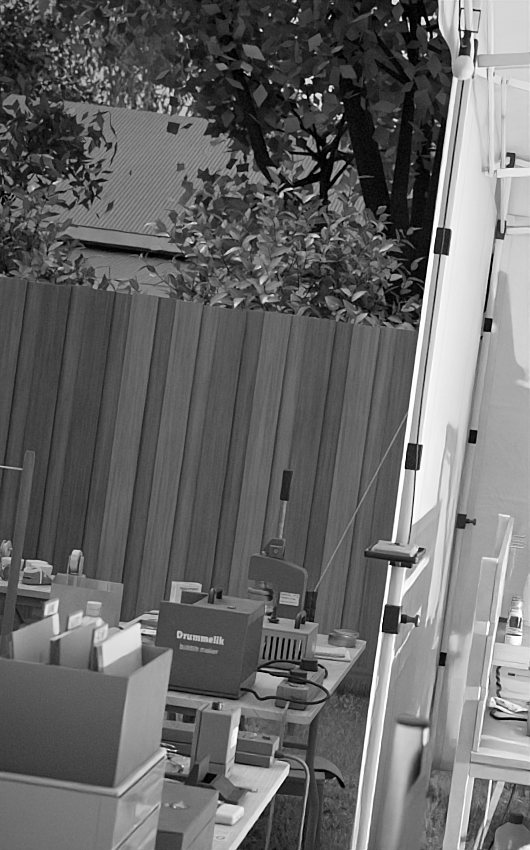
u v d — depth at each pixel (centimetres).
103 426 816.2
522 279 624.5
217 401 811.3
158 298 812.6
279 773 301.3
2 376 817.7
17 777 193.3
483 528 626.4
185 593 385.3
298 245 942.3
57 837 193.1
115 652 202.6
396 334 806.8
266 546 455.8
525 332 624.6
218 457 811.5
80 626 207.2
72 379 816.9
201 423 813.2
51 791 193.1
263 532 811.9
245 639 362.4
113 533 815.2
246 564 811.3
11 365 817.4
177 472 812.9
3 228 953.1
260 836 536.2
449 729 628.1
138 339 813.3
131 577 816.2
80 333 816.4
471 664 332.6
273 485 811.3
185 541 814.3
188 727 307.5
